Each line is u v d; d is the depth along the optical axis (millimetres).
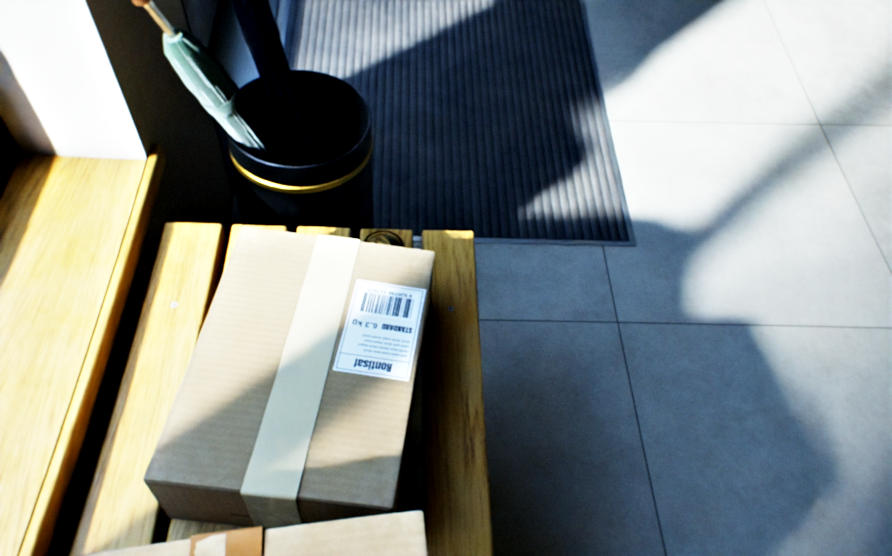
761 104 1890
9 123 920
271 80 1081
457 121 1768
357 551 531
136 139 943
